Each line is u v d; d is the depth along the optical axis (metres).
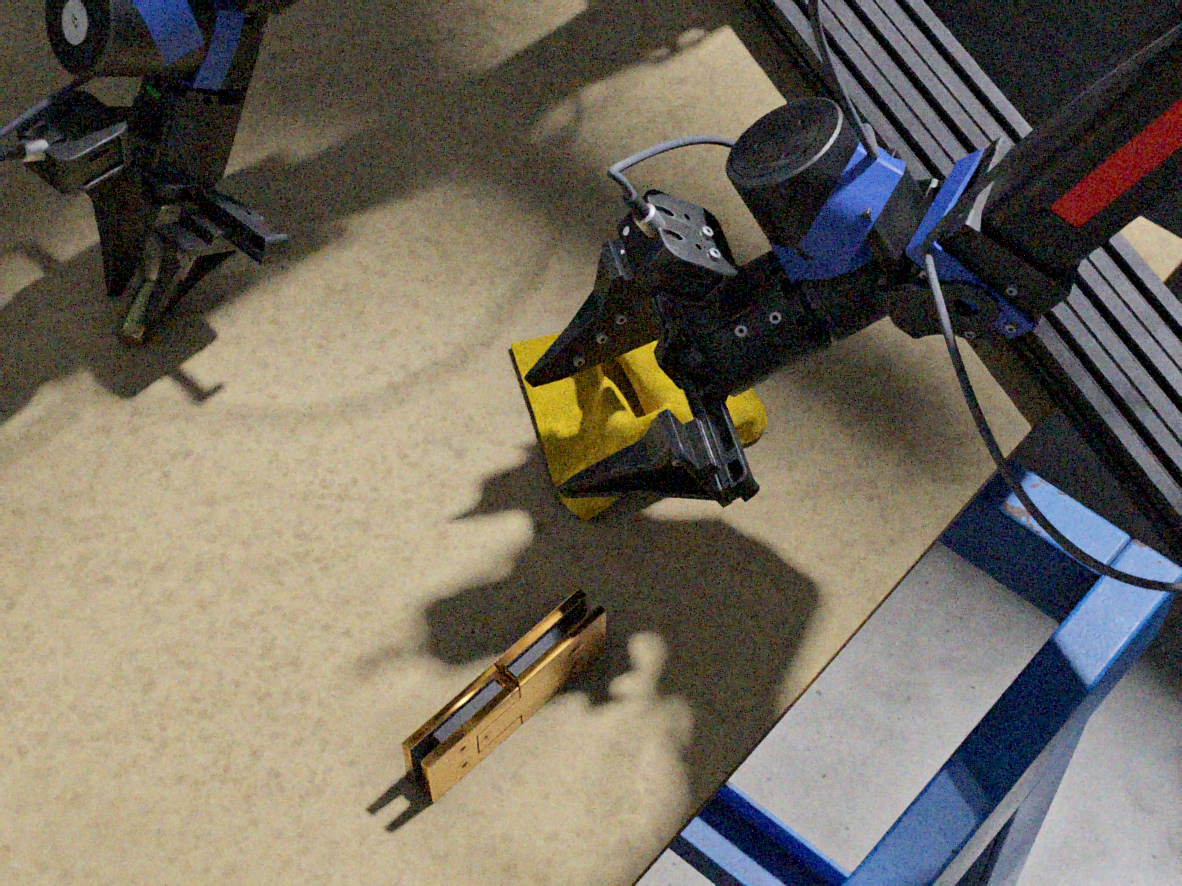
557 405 1.162
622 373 1.165
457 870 1.003
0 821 1.017
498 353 1.189
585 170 1.272
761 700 1.058
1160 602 1.267
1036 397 1.172
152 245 1.235
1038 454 2.213
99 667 1.067
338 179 1.267
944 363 1.186
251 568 1.103
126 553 1.108
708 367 0.998
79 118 1.073
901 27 1.303
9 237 1.238
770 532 1.118
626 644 1.077
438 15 1.352
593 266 1.227
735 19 1.351
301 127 1.293
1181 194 2.433
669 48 1.335
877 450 1.150
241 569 1.103
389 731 1.047
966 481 1.138
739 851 1.761
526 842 1.012
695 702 1.057
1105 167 0.859
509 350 1.190
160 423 1.158
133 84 1.314
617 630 1.082
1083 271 1.186
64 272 1.223
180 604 1.090
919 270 0.947
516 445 1.151
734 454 0.987
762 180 0.946
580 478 1.021
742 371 1.008
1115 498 2.180
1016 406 1.168
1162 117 0.826
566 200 1.258
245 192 1.260
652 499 1.130
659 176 1.270
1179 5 0.828
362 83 1.315
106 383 1.175
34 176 1.267
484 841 1.012
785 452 1.149
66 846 1.009
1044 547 1.299
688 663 1.070
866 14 1.311
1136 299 1.174
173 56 1.066
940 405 1.168
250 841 1.011
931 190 0.991
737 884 1.710
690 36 1.342
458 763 1.016
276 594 1.094
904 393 1.173
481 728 1.010
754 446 1.151
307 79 1.317
